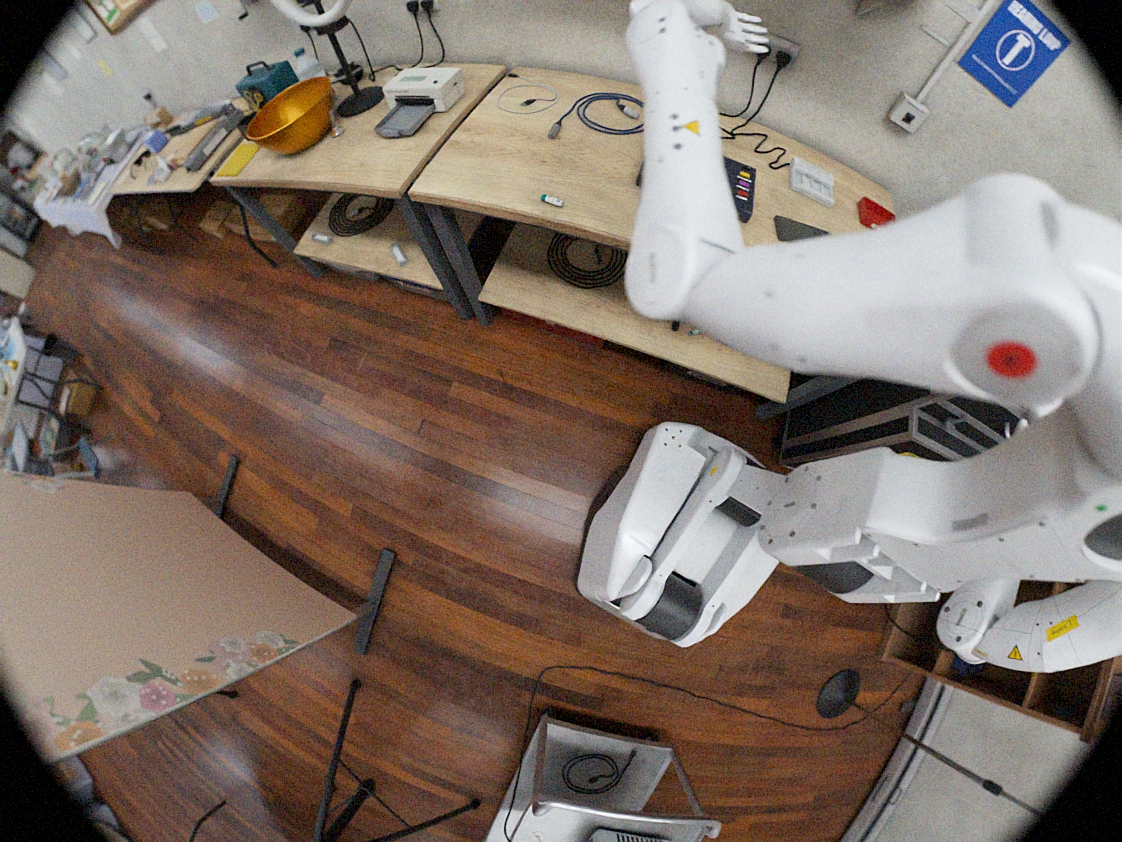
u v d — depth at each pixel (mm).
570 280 1245
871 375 180
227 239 1651
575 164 738
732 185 678
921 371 148
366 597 1205
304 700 1070
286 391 1404
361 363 1431
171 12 473
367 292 1514
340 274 1543
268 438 1352
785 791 944
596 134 766
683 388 1401
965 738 687
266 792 885
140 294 1597
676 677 1134
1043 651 134
